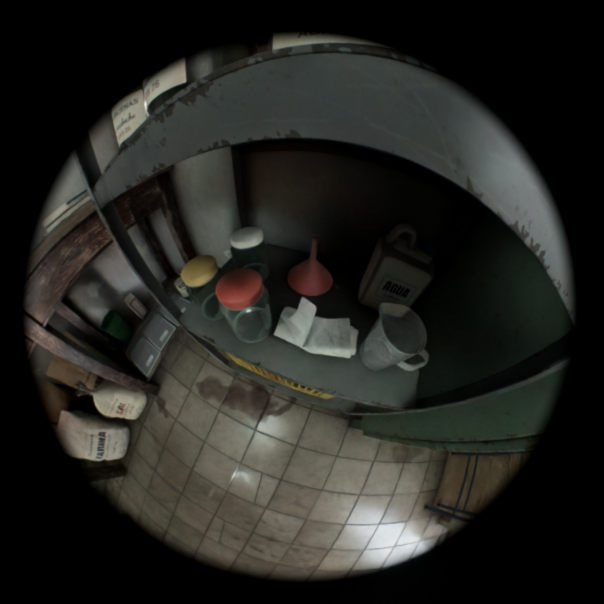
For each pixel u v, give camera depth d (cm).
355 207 33.7
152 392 54.8
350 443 54.9
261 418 61.5
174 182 38.7
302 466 48.2
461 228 21.5
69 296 24.6
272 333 33.2
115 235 12.5
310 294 39.0
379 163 22.2
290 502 35.6
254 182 35.7
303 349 31.5
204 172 34.6
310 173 30.2
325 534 22.2
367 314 37.1
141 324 70.1
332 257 48.7
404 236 33.8
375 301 35.4
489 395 8.4
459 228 21.8
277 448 53.2
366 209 32.9
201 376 69.8
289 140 23.6
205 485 35.1
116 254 50.0
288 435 57.4
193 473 37.8
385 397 25.7
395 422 31.7
